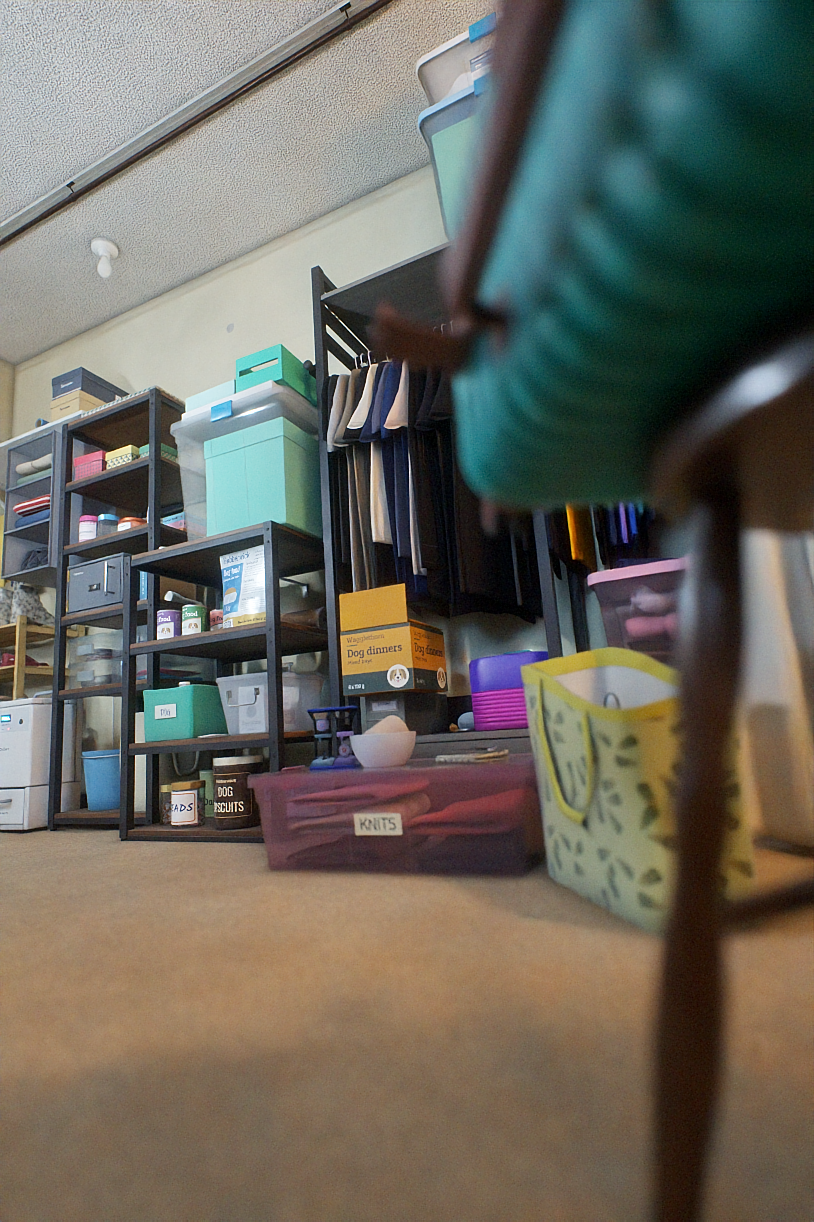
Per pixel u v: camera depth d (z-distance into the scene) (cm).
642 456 38.8
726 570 33.5
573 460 38.3
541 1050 51.3
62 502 245.5
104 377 315.4
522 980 65.4
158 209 256.2
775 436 28.3
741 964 65.6
